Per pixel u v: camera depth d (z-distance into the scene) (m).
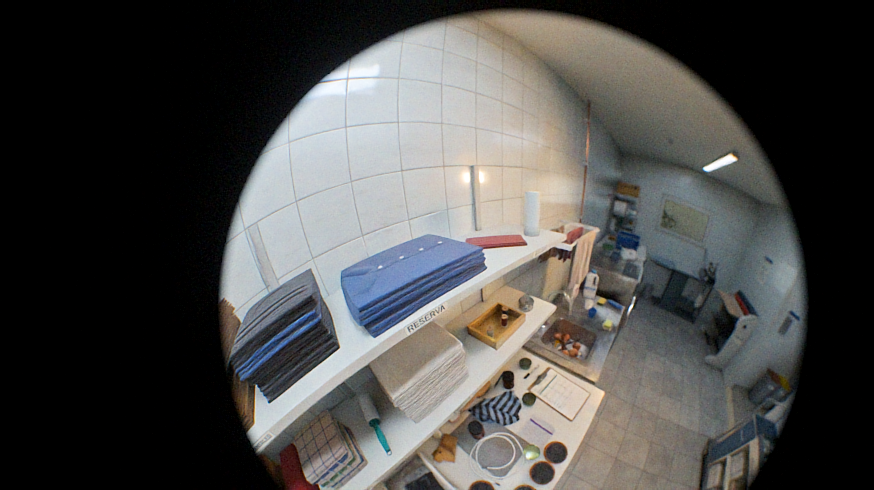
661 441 1.359
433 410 0.505
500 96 0.502
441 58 0.256
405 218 0.495
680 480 0.958
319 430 0.278
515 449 0.807
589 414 0.946
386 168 0.375
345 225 0.355
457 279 0.389
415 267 0.339
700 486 0.806
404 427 0.450
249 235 0.136
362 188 0.350
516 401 1.014
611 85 0.623
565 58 0.450
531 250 0.562
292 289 0.192
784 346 0.870
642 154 2.246
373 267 0.353
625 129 1.381
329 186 0.274
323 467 0.210
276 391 0.137
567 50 0.378
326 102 0.139
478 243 0.578
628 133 1.479
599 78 0.581
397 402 0.388
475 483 0.639
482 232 0.725
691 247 2.581
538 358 1.284
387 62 0.169
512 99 0.549
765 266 1.209
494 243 0.576
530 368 1.218
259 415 0.097
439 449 0.765
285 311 0.148
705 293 2.708
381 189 0.394
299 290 0.188
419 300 0.324
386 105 0.265
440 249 0.412
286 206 0.201
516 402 1.013
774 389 0.917
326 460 0.227
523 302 0.874
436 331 0.557
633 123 1.146
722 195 1.720
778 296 0.898
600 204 2.166
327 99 0.135
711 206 1.971
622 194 2.451
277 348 0.139
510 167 0.748
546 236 0.686
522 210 0.949
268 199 0.151
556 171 1.060
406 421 0.466
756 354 1.206
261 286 0.197
